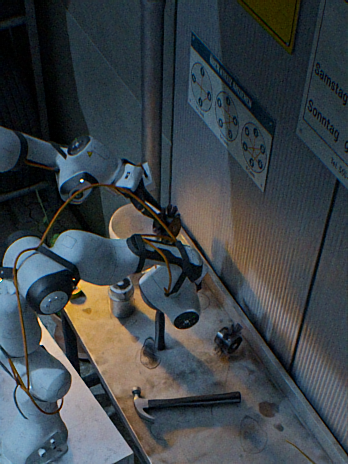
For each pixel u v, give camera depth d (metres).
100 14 2.865
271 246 2.242
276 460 2.300
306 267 2.106
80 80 3.336
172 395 2.433
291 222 2.091
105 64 3.001
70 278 1.752
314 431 2.329
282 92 1.906
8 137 2.016
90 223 4.004
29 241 1.772
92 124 3.402
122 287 2.518
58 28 3.352
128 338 2.560
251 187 2.227
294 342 2.327
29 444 2.217
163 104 2.643
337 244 1.925
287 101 1.902
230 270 2.562
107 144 3.316
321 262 2.026
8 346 1.894
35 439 2.216
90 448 2.305
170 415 2.392
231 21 2.002
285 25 1.784
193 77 2.296
